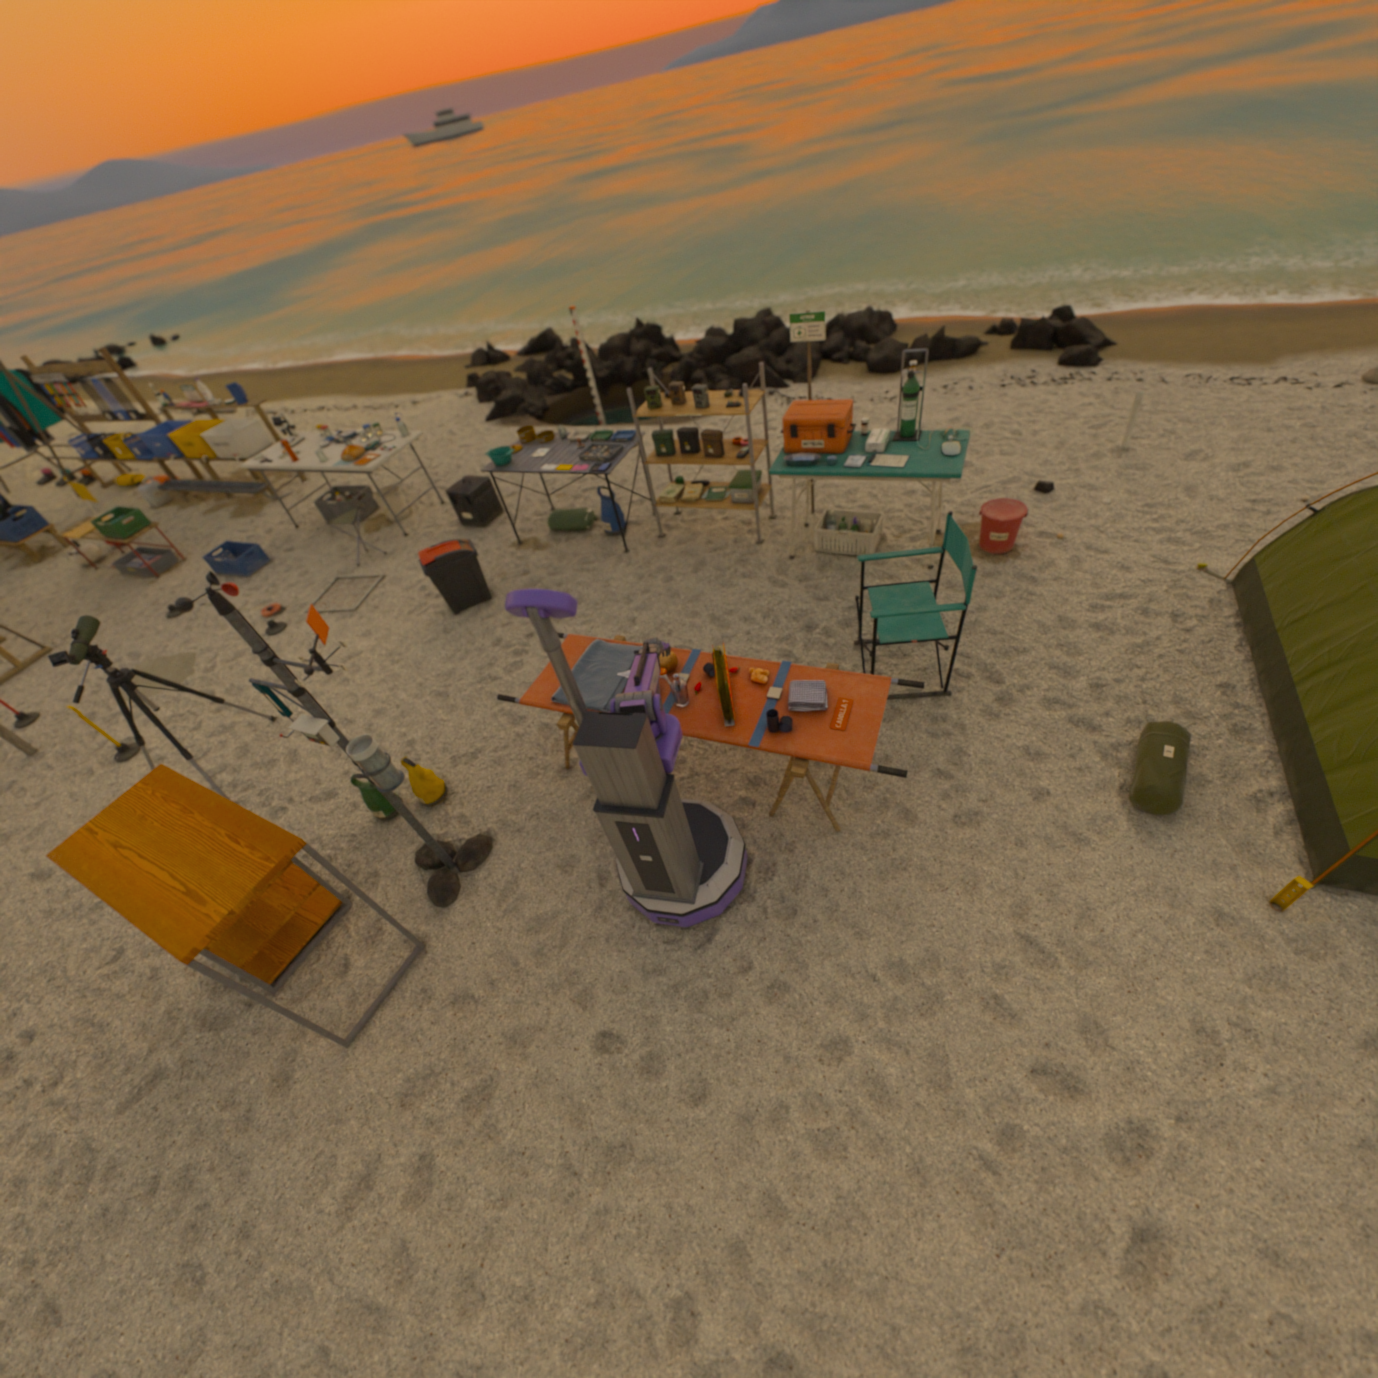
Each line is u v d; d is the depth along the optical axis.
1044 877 2.719
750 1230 2.074
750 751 3.489
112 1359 2.126
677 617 4.453
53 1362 2.148
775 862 2.990
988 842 2.875
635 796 2.159
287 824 3.708
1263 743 2.979
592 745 1.988
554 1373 1.921
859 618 3.659
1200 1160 2.004
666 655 2.944
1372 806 2.359
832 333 8.669
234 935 2.926
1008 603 3.963
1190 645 3.474
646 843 2.345
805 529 4.960
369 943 3.063
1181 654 3.441
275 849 2.287
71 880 3.694
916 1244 1.982
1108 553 4.132
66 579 6.787
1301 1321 1.739
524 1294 2.060
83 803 4.158
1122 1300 1.824
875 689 2.937
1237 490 4.360
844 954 2.639
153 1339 2.145
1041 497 4.708
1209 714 3.145
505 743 3.867
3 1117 2.774
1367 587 2.789
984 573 4.208
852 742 2.747
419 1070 2.608
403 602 5.242
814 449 4.218
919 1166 2.114
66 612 6.218
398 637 4.888
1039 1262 1.907
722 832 2.863
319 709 2.421
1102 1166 2.034
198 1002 3.000
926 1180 2.086
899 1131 2.189
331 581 5.669
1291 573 3.230
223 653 5.170
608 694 3.202
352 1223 2.278
